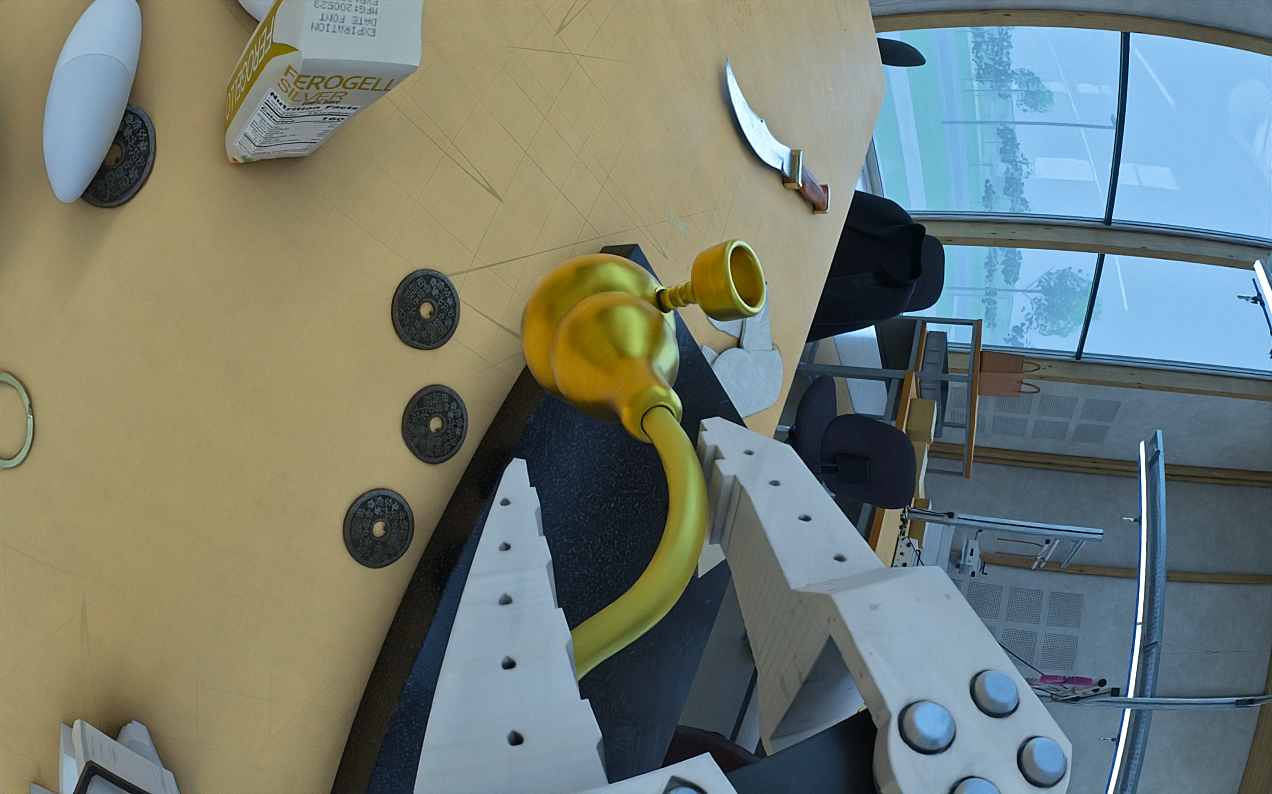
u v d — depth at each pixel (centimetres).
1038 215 431.3
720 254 14.6
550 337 15.2
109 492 8.2
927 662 5.0
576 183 30.4
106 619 6.9
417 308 21.5
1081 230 410.4
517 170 26.1
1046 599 611.3
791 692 6.7
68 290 6.3
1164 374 501.2
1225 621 479.6
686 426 39.3
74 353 6.8
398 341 20.9
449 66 20.6
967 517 285.4
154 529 9.9
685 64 39.1
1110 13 243.9
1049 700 208.6
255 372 14.5
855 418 189.4
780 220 59.4
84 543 6.7
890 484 185.0
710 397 42.2
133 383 9.4
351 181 17.4
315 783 14.2
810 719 7.4
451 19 19.8
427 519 22.7
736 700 283.2
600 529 30.9
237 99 9.5
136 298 9.3
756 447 10.1
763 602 7.9
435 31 19.3
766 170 54.9
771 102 54.6
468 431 25.0
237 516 13.6
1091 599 586.0
